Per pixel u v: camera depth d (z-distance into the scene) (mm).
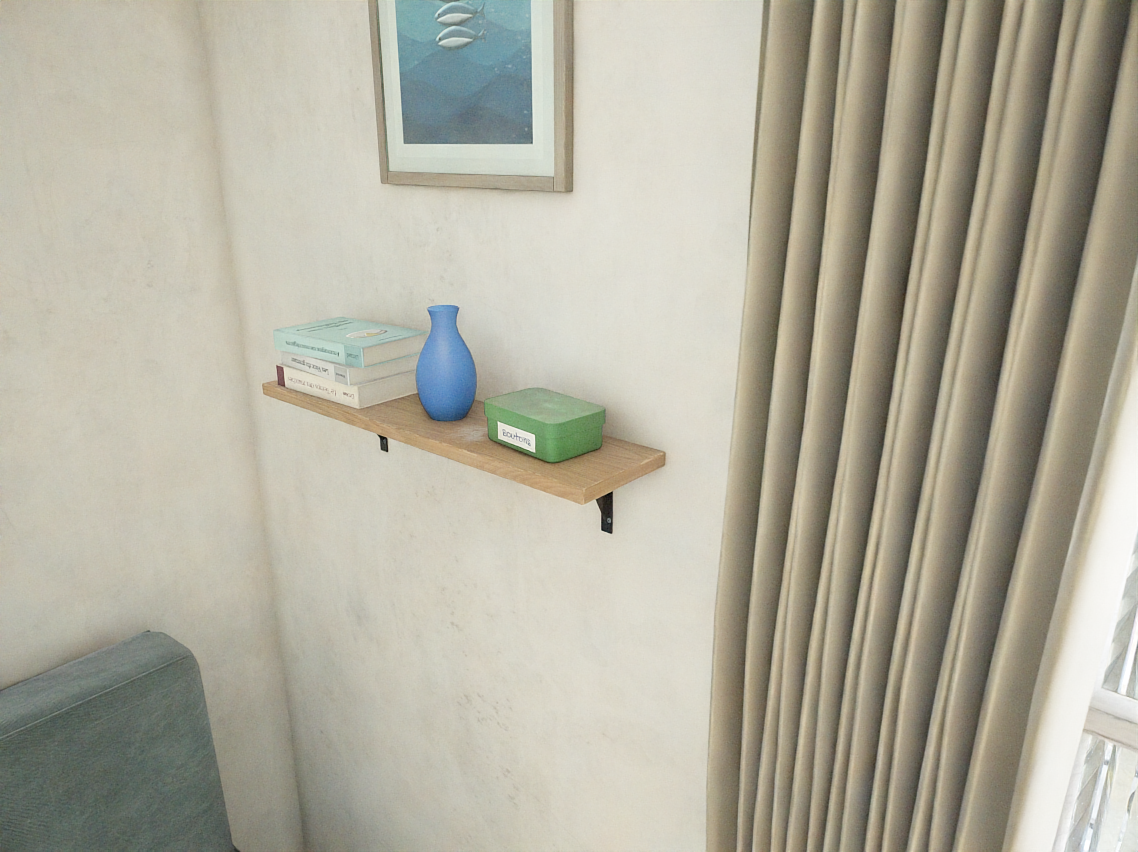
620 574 1130
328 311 1436
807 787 806
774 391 720
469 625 1385
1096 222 541
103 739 1388
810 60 634
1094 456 609
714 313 937
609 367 1056
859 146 638
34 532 1445
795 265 686
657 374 1009
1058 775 687
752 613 782
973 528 637
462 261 1187
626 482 975
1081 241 592
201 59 1493
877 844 763
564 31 959
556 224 1057
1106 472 571
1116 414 559
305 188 1394
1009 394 599
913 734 724
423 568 1434
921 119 618
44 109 1330
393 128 1195
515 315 1143
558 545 1197
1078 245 591
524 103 1027
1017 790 667
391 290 1309
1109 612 657
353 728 1740
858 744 744
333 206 1355
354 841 1862
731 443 761
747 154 867
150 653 1481
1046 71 562
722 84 866
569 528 1174
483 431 1099
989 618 674
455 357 1107
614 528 1117
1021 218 598
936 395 668
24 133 1316
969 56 567
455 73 1090
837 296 675
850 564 727
